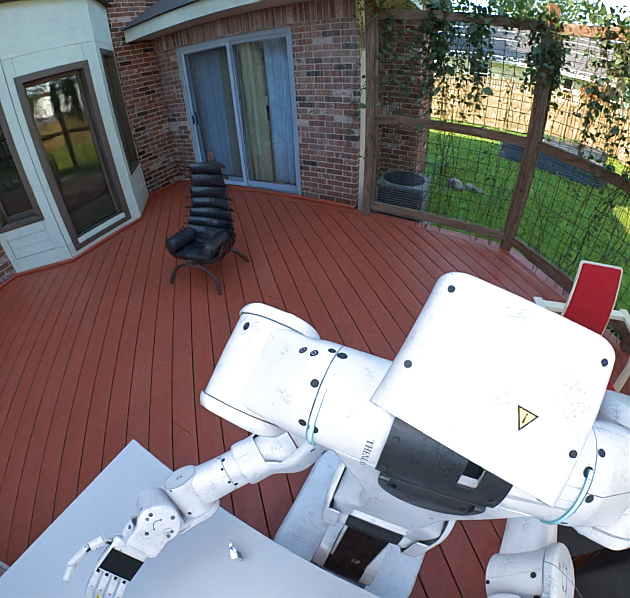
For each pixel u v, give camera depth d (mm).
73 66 2598
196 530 651
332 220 3517
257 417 326
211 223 2830
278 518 1293
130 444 846
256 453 562
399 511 339
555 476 109
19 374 2077
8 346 2335
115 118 3331
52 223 3075
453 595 894
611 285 1064
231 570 573
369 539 566
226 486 545
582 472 165
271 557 594
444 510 235
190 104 4158
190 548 615
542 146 2017
